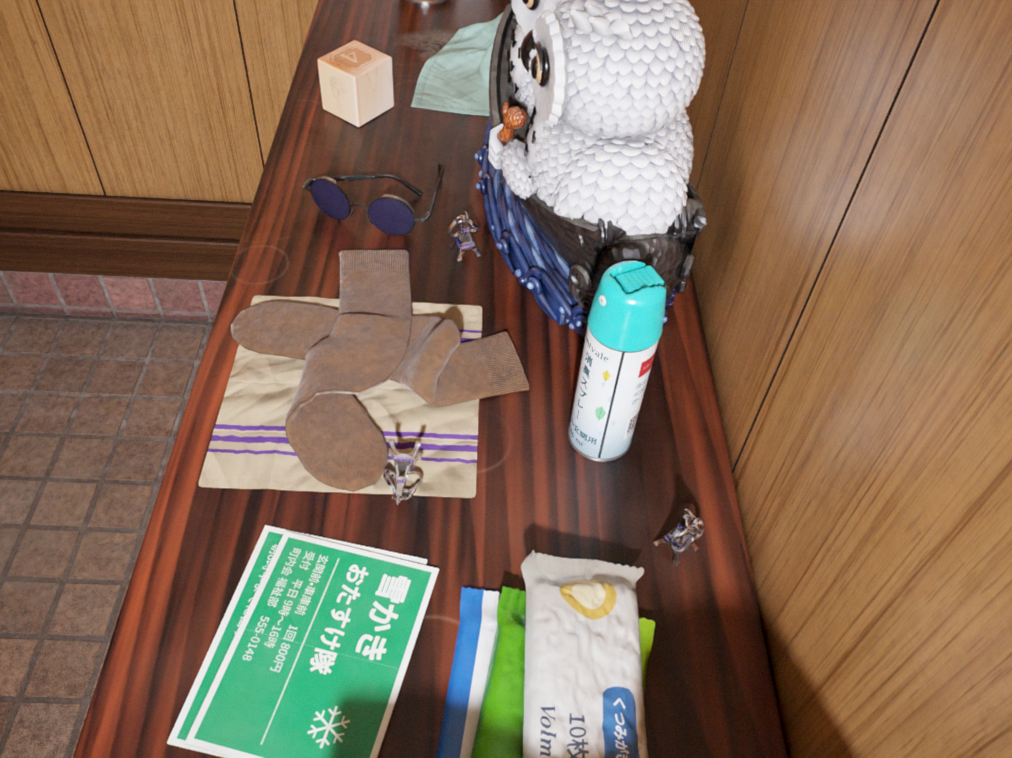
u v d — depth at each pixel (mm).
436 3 1258
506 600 627
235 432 731
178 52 1470
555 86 680
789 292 627
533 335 829
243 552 660
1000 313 374
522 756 546
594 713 553
